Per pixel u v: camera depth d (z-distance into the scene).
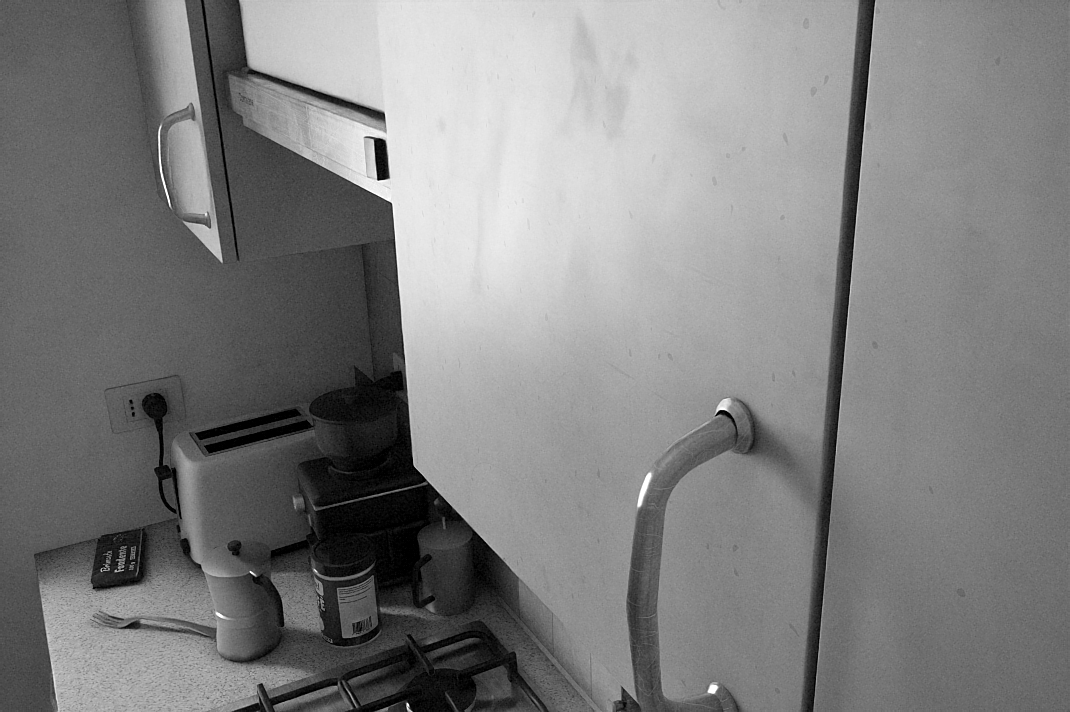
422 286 0.642
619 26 0.395
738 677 0.412
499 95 0.497
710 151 0.361
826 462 0.342
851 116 0.300
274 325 1.772
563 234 0.468
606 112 0.416
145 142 1.583
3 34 1.450
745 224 0.352
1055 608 0.271
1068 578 0.265
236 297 1.725
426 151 0.593
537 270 0.498
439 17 0.540
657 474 0.366
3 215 1.521
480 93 0.515
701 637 0.431
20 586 1.704
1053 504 0.265
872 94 0.291
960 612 0.300
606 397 0.462
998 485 0.279
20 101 1.486
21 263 1.553
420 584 1.586
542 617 1.413
